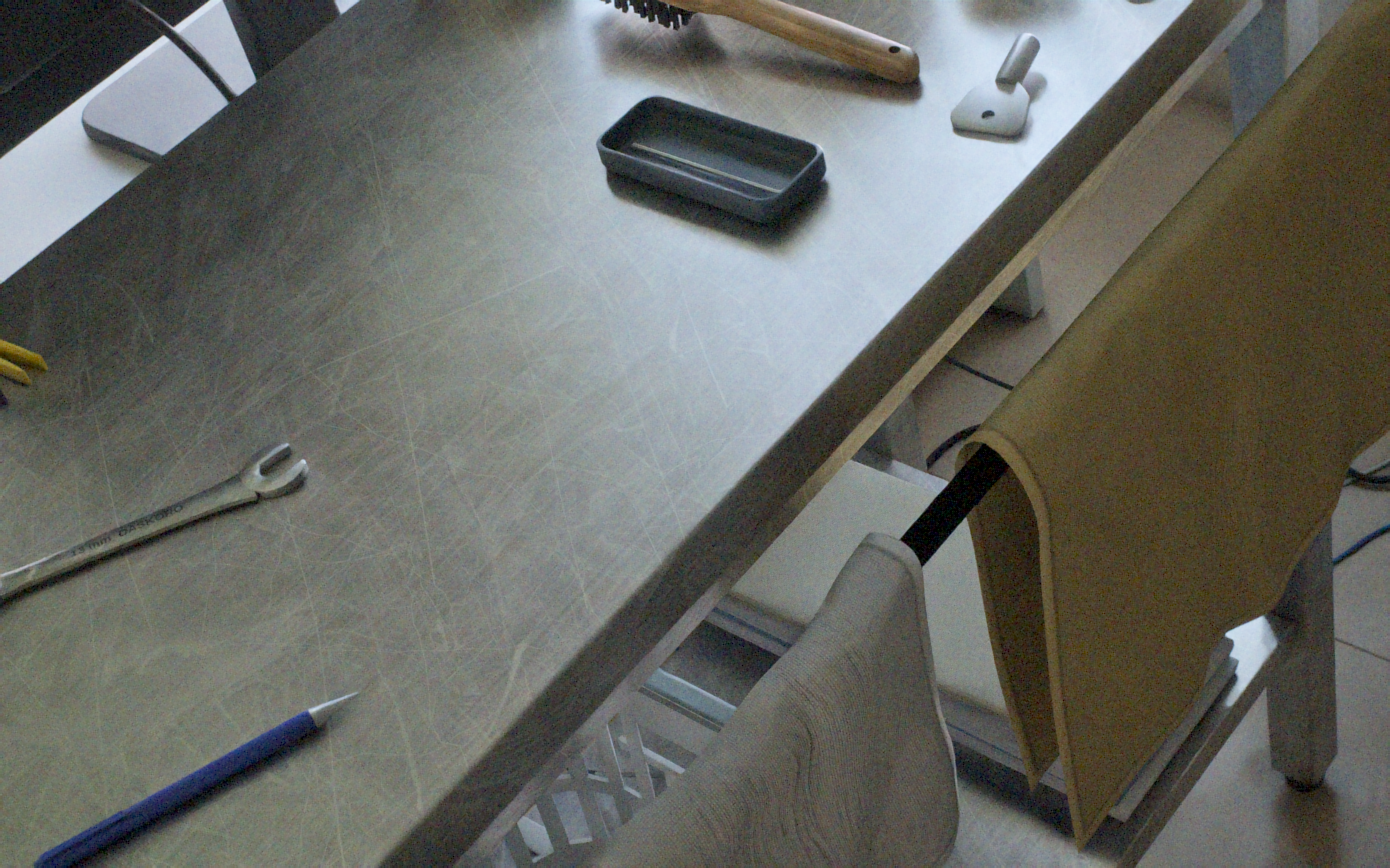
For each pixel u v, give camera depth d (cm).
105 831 88.2
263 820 87.9
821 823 96.7
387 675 92.1
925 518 99.2
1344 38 116.6
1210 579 121.5
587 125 117.2
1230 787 180.9
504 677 90.6
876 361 101.1
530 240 111.2
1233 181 110.6
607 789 154.0
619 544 94.6
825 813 96.7
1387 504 198.6
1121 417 105.5
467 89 122.1
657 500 96.0
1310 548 158.2
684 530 94.4
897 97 113.1
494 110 120.1
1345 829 175.9
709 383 100.7
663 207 110.8
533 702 89.4
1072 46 113.0
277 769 89.7
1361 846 174.5
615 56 121.3
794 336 101.7
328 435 103.8
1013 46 111.4
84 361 111.9
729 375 100.8
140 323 113.2
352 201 116.9
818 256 105.5
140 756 91.8
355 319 109.6
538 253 110.3
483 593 94.3
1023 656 117.3
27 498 105.2
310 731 90.4
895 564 97.2
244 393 107.4
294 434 104.4
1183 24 113.4
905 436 185.3
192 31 152.6
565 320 106.1
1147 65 111.9
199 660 95.1
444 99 121.9
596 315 105.9
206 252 116.4
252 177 120.5
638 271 107.6
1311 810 177.8
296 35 142.5
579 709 92.0
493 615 93.2
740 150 112.3
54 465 106.5
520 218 112.7
